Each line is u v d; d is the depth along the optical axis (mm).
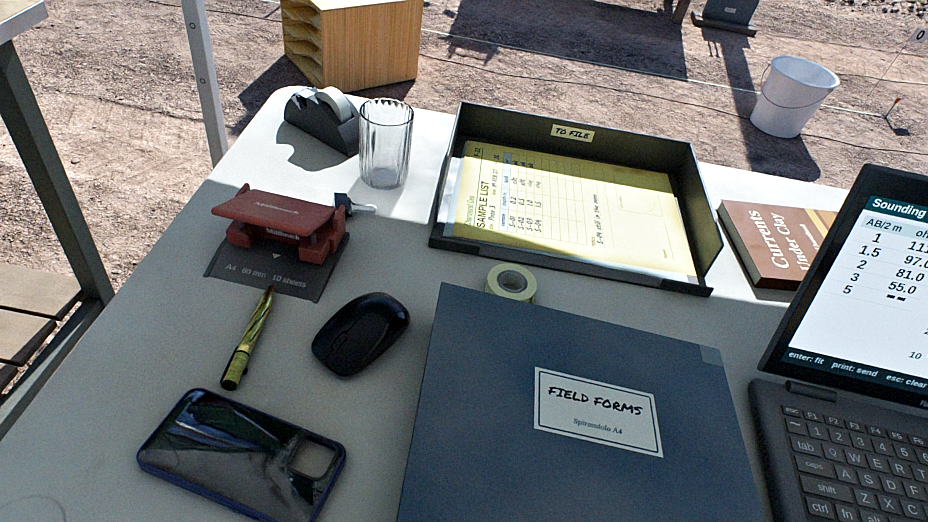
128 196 1744
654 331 632
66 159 1829
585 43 3016
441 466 426
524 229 717
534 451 452
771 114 2506
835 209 852
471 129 850
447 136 858
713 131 2512
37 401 485
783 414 549
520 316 548
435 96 2417
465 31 2928
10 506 425
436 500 408
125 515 431
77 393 495
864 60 3361
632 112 2541
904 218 488
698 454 484
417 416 450
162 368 522
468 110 830
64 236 1110
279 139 798
